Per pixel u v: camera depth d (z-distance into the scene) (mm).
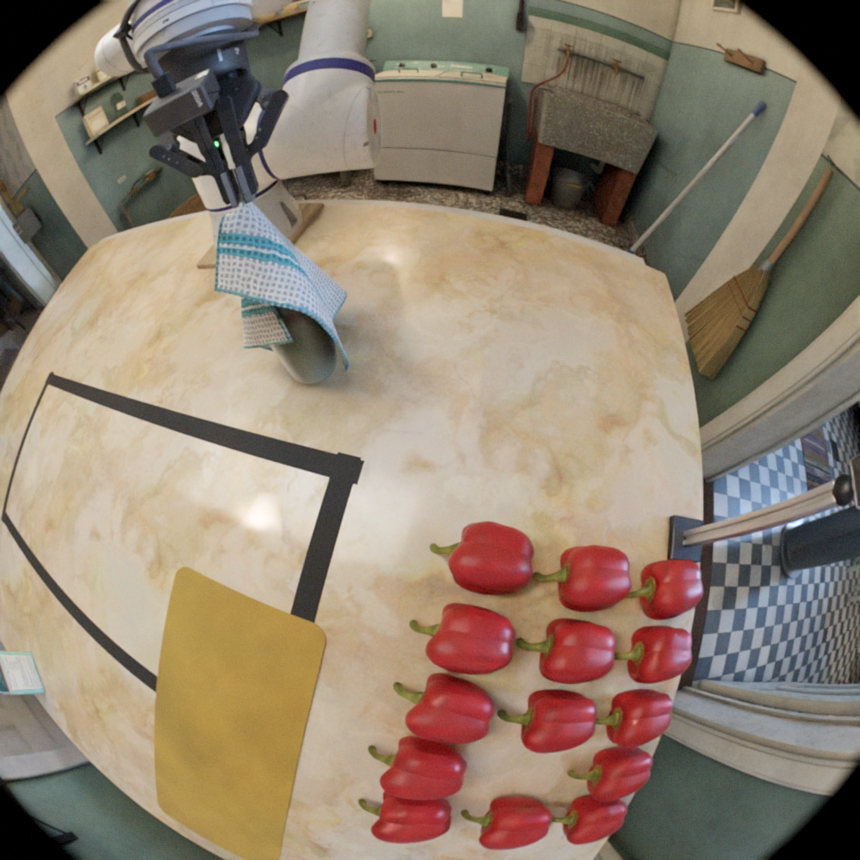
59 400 460
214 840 171
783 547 930
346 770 265
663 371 455
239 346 477
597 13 517
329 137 349
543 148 1364
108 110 631
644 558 355
